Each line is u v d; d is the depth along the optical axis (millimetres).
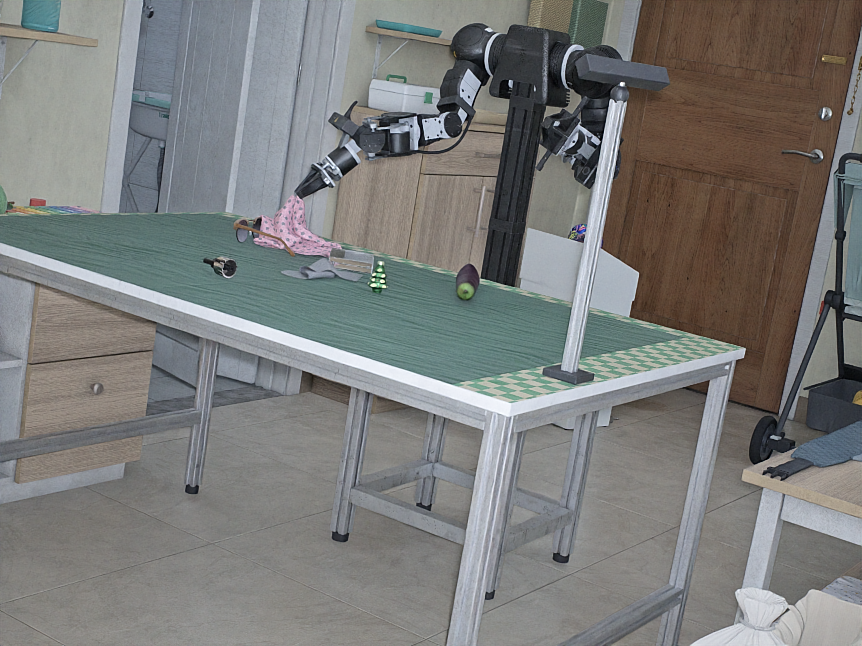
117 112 3616
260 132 4401
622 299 4634
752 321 5398
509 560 3330
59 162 3514
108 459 3342
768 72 5297
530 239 4733
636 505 3929
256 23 4141
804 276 5265
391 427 4327
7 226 2656
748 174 5364
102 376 3260
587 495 3948
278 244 2917
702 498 2672
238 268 2608
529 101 3095
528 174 3151
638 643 2960
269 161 4399
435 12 4669
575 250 4578
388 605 2946
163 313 2296
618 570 3382
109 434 3148
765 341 5378
